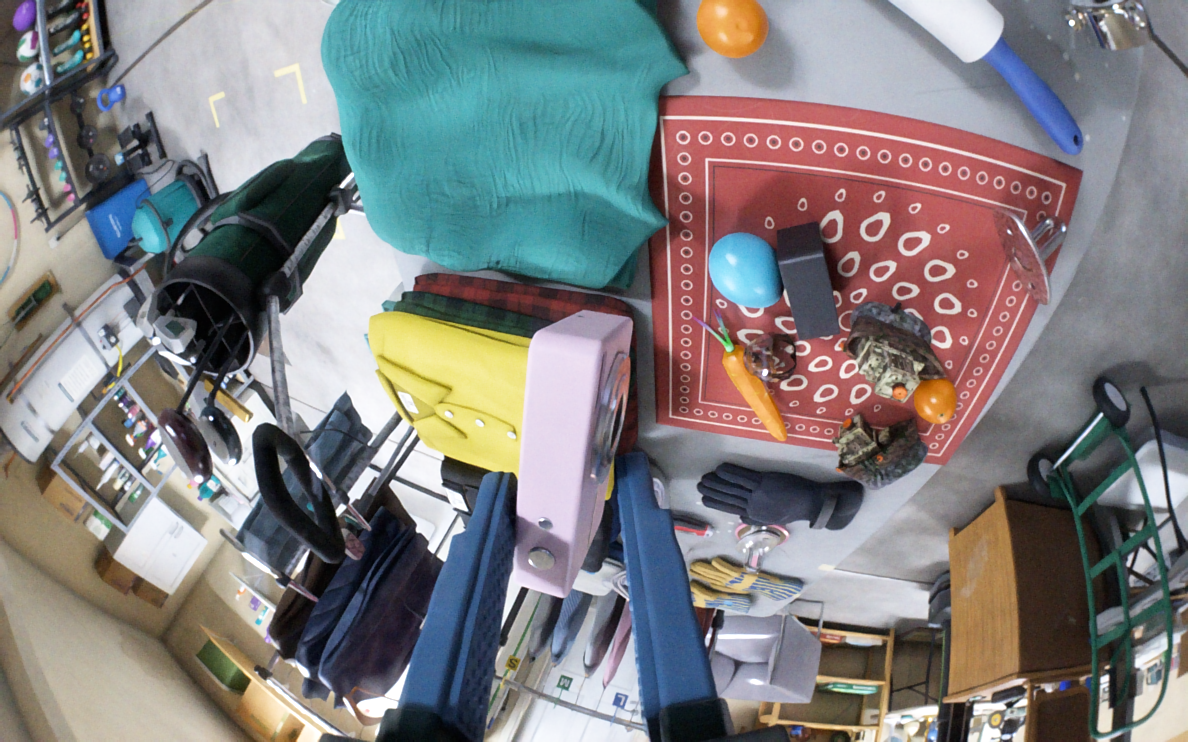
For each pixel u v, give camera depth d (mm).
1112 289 630
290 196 828
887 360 308
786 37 238
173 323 469
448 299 474
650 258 414
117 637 1732
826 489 521
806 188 313
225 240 636
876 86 234
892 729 1948
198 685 2247
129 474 2290
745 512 604
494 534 123
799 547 675
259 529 858
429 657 81
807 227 321
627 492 132
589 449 126
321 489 457
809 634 2117
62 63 947
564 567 136
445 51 295
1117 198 491
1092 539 945
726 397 501
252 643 2714
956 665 1066
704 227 372
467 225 406
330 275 1840
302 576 1178
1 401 1033
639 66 274
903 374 294
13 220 1052
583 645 3068
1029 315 279
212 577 3104
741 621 2150
